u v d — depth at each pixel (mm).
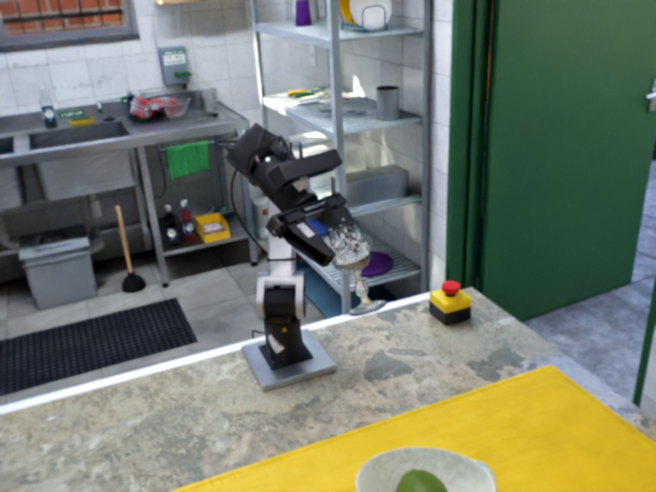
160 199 4015
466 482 768
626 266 3292
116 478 1035
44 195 3241
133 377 1292
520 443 1055
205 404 1195
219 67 3866
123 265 3925
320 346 1322
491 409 1137
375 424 1117
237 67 3911
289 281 1233
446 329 1384
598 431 1071
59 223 3814
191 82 3830
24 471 1061
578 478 980
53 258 3375
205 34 3761
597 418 1100
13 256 3774
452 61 2458
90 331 3222
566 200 2913
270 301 1222
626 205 3116
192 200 4105
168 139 3286
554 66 2596
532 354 1283
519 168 2713
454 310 1388
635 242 3254
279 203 944
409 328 1396
